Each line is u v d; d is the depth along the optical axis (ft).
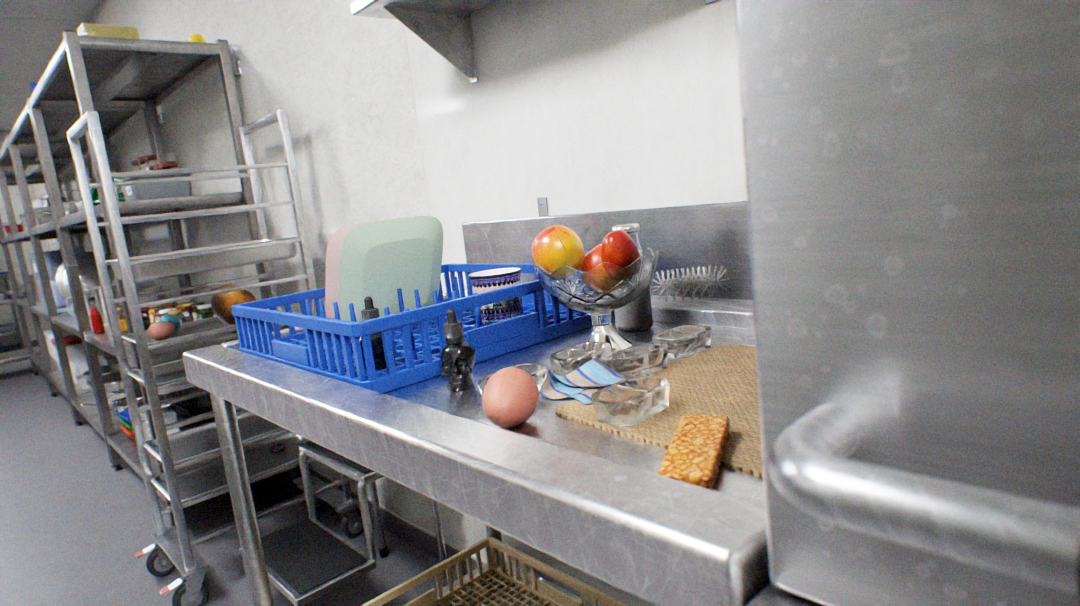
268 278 8.070
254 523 4.250
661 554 1.383
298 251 8.163
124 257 6.038
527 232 4.861
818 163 1.048
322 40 6.706
